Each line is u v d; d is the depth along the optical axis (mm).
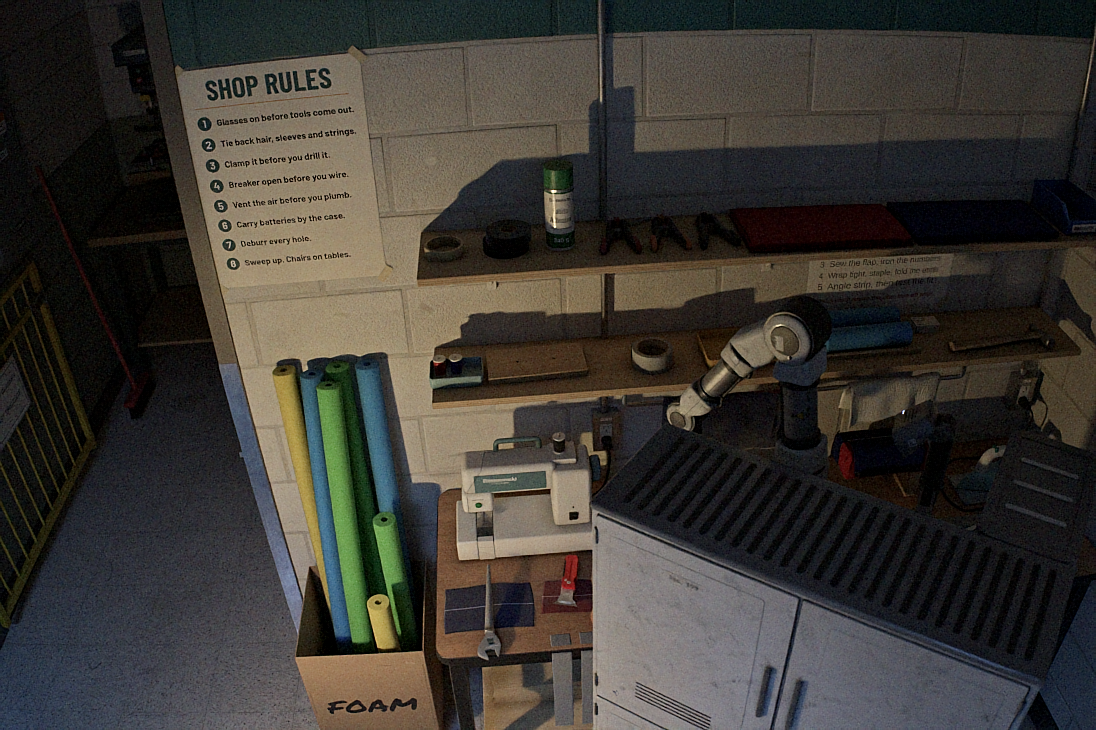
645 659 1614
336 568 2560
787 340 1583
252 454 2516
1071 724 2396
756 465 1555
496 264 2043
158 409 4307
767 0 1968
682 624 1507
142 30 4027
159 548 3482
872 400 2268
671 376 2229
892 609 1262
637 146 2137
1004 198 2273
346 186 2129
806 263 2337
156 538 3532
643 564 1493
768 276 2349
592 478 2340
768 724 1502
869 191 2239
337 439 2337
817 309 1592
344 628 2650
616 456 2625
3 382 3180
